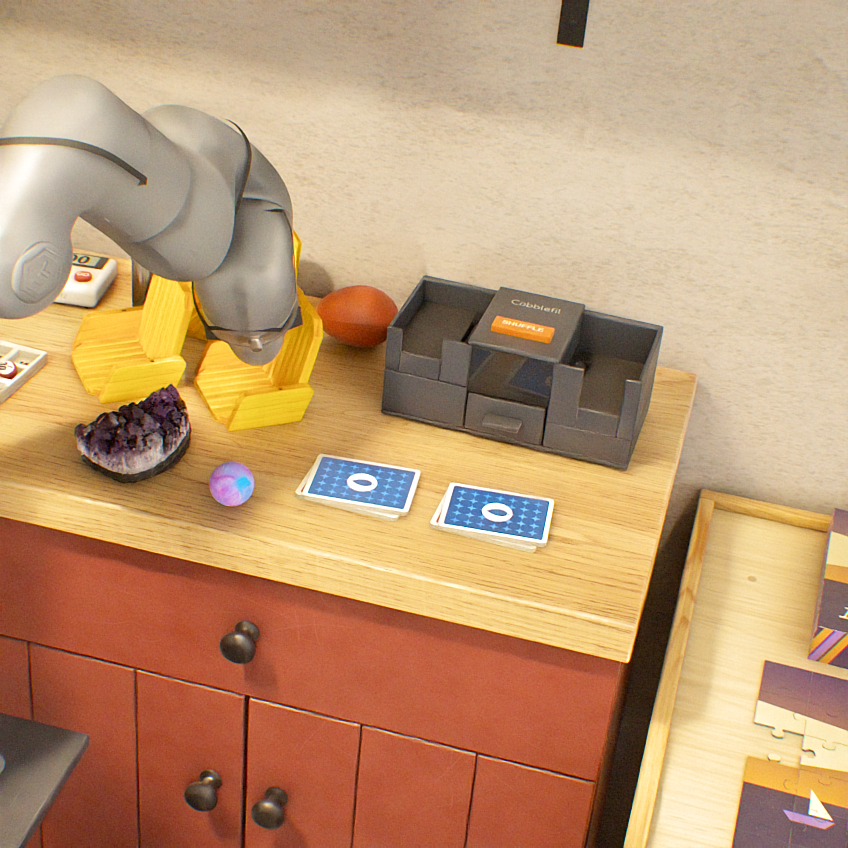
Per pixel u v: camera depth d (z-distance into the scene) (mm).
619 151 1448
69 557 1341
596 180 1469
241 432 1377
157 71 1525
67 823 1524
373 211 1545
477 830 1387
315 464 1331
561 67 1421
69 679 1419
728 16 1360
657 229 1479
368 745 1366
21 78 1567
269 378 1440
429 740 1350
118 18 1507
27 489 1286
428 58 1449
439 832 1400
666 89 1407
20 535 1342
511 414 1374
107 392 1391
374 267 1577
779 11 1347
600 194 1475
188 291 1394
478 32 1424
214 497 1273
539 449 1386
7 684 1443
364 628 1298
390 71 1465
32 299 998
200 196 1092
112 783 1477
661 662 1744
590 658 1254
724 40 1371
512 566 1251
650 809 1221
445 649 1287
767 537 1552
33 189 978
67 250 1011
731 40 1370
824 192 1419
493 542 1273
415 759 1361
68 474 1303
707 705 1342
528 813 1360
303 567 1254
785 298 1482
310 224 1570
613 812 1880
